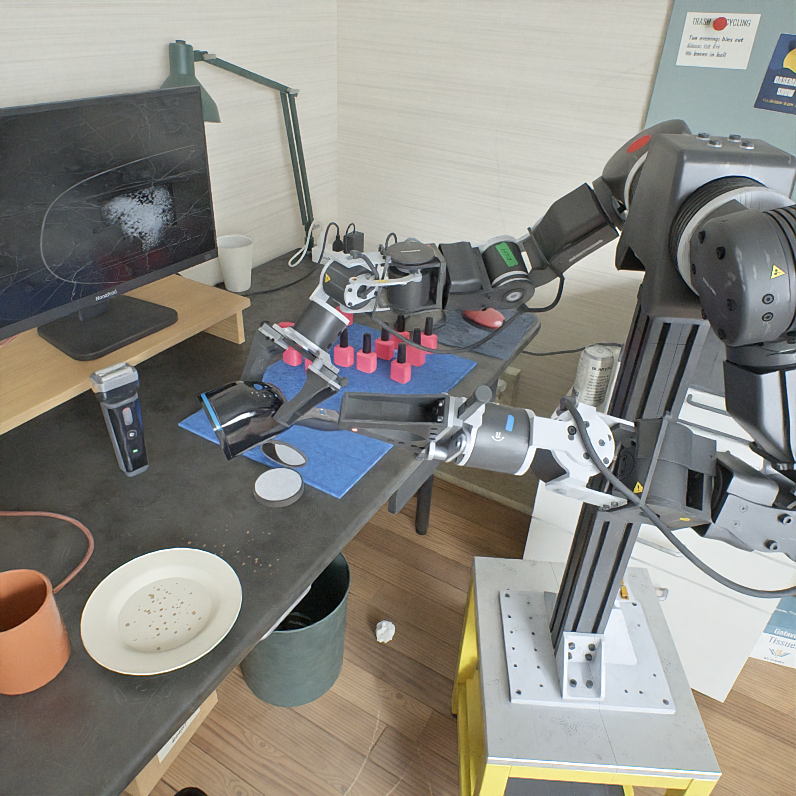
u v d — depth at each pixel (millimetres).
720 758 1362
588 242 807
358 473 942
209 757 1315
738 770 1343
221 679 679
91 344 1022
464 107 1534
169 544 815
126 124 987
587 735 905
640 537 1328
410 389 1141
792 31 1158
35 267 940
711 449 548
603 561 874
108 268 1044
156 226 1096
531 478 1923
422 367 1208
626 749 891
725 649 1347
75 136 926
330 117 1695
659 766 874
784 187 580
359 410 516
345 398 510
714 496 542
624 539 862
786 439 526
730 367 549
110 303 1147
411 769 1313
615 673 978
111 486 900
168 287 1247
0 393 918
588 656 968
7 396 913
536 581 1135
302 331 812
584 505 888
